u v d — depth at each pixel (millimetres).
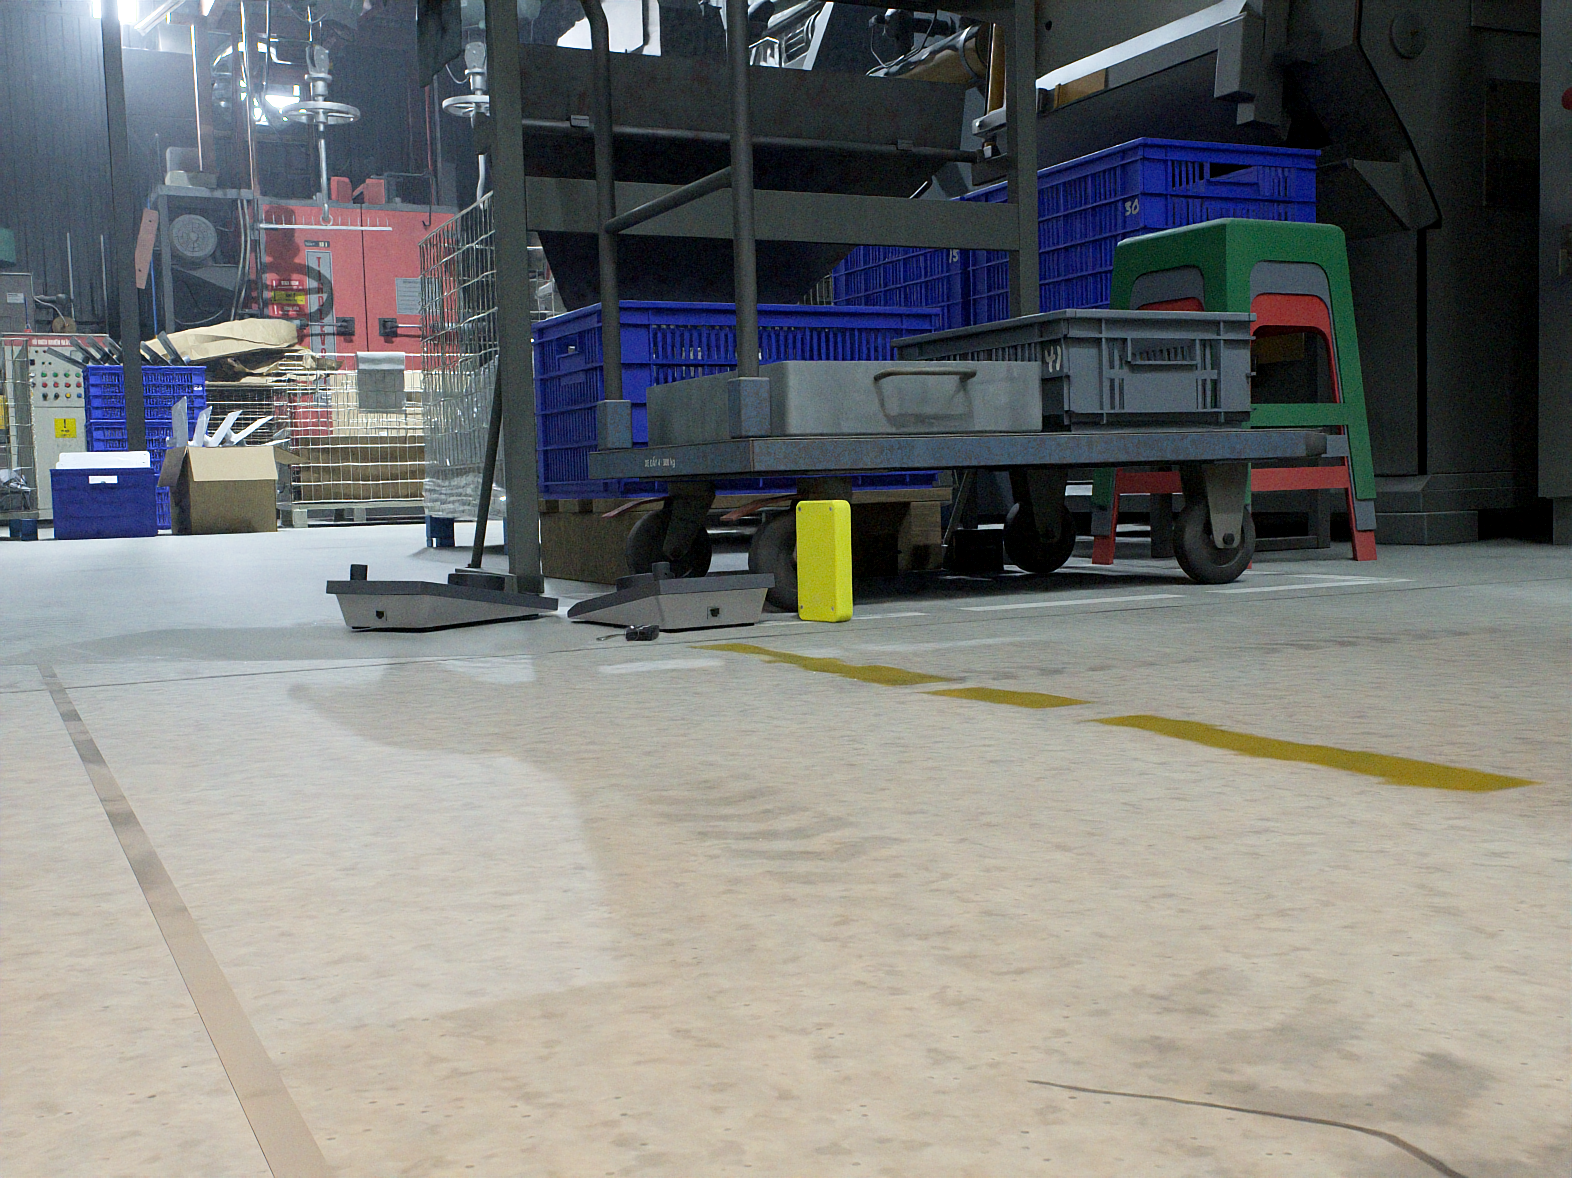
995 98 4171
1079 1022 476
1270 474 2673
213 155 12541
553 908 622
